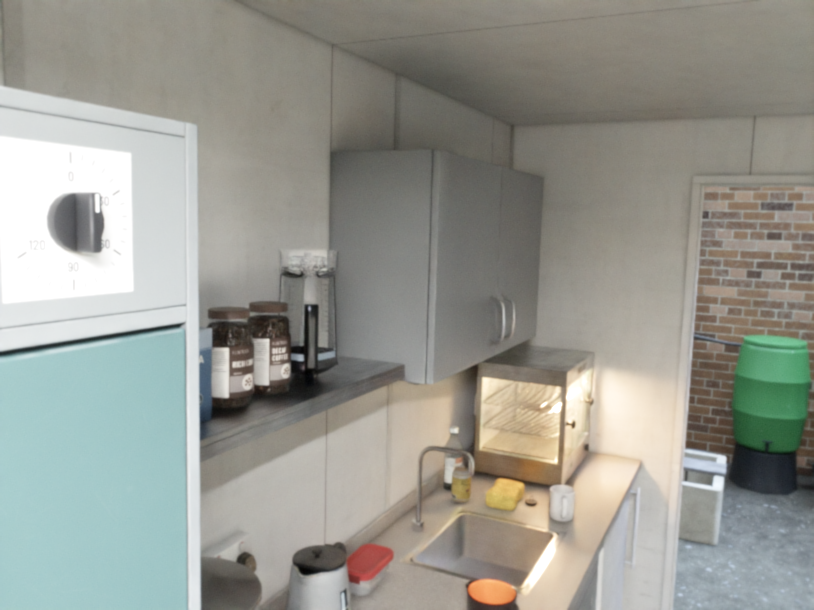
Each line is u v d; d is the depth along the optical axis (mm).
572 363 2625
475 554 2293
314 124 1681
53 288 457
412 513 2292
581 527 2220
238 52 1422
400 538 2107
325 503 1858
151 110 1231
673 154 2727
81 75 1100
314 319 1347
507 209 2090
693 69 1882
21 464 445
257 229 1518
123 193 501
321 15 1482
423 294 1671
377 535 2123
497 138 2851
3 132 419
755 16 1408
